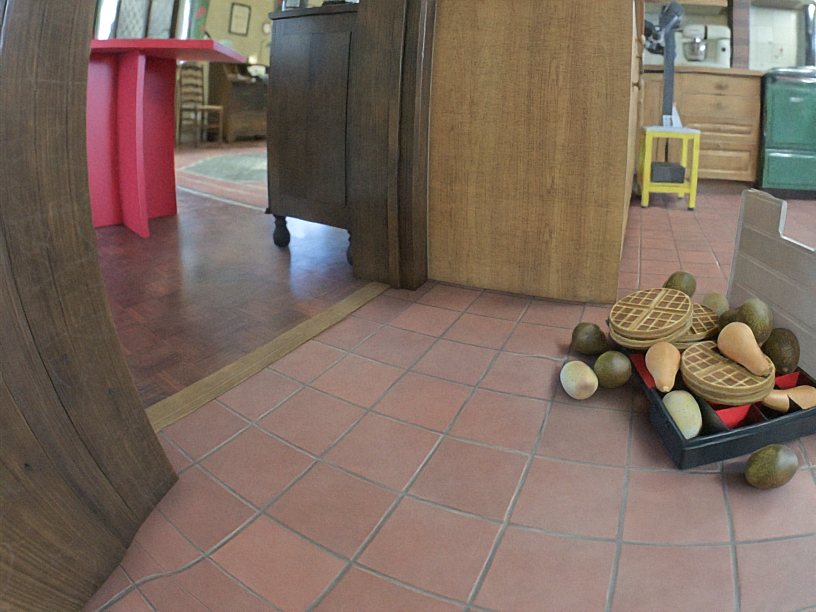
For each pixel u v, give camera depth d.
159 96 1.442
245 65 4.961
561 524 0.432
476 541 0.391
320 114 1.307
